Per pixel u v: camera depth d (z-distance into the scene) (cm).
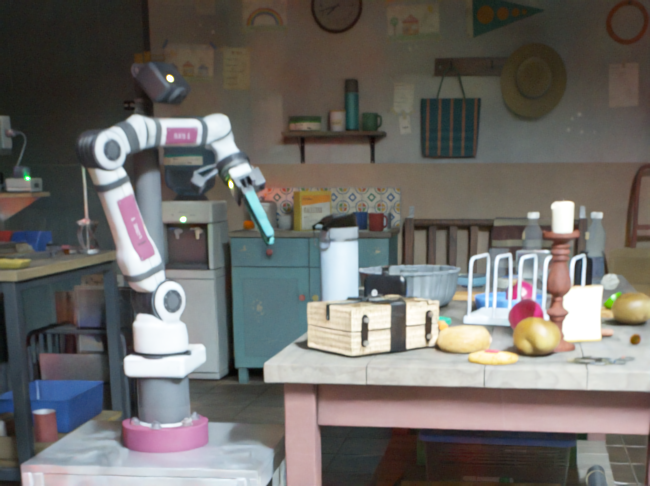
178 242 591.1
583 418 204.0
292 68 586.4
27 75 608.4
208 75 593.2
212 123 215.4
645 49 559.4
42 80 608.6
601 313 267.4
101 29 596.5
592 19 559.1
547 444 295.8
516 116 577.0
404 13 570.7
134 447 217.1
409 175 592.9
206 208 571.4
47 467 207.2
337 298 232.1
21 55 606.5
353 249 230.9
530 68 555.5
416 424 208.8
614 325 253.3
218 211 583.9
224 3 582.3
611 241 587.3
